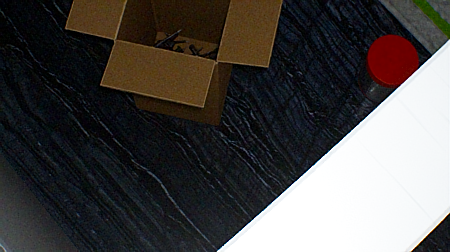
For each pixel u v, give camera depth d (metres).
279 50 1.222
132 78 0.907
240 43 0.926
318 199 0.217
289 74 1.212
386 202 0.217
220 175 1.171
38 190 1.163
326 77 1.211
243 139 1.185
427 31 1.228
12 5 1.242
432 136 0.222
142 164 1.175
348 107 1.199
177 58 0.923
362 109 1.198
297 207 0.216
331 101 1.201
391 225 0.215
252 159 1.177
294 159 1.177
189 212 1.156
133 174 1.170
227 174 1.171
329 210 0.216
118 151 1.180
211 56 1.188
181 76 0.912
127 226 1.150
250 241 0.214
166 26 1.197
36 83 1.208
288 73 1.213
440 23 1.232
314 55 1.221
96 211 1.156
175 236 1.146
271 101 1.201
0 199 0.725
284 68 1.215
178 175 1.170
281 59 1.219
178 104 1.125
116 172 1.171
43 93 1.203
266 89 1.206
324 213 0.216
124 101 1.200
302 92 1.205
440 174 0.219
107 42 1.225
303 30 1.231
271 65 1.216
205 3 1.082
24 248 0.625
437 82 0.226
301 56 1.220
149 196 1.162
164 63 0.919
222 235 1.147
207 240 1.145
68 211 1.155
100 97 1.202
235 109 1.197
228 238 1.146
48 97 1.202
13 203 0.805
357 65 1.217
